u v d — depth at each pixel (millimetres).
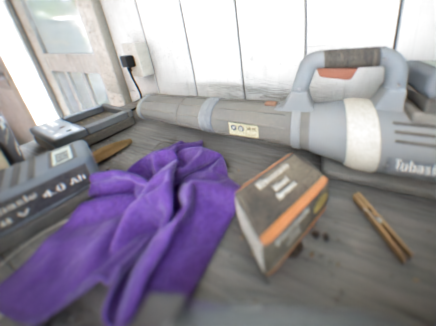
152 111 369
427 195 229
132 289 150
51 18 877
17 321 146
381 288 156
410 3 300
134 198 243
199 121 326
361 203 219
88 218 221
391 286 157
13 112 1186
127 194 245
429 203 227
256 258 177
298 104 277
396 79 226
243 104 319
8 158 236
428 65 218
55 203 221
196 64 505
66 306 155
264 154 330
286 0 368
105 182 249
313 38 372
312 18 361
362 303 148
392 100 233
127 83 646
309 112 275
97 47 601
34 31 947
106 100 934
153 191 214
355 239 193
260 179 217
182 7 462
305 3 363
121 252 173
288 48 397
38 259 184
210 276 169
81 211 222
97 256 180
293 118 273
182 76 539
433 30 300
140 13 519
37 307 152
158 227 210
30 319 145
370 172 261
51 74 1022
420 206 223
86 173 243
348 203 232
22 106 1022
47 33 933
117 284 149
